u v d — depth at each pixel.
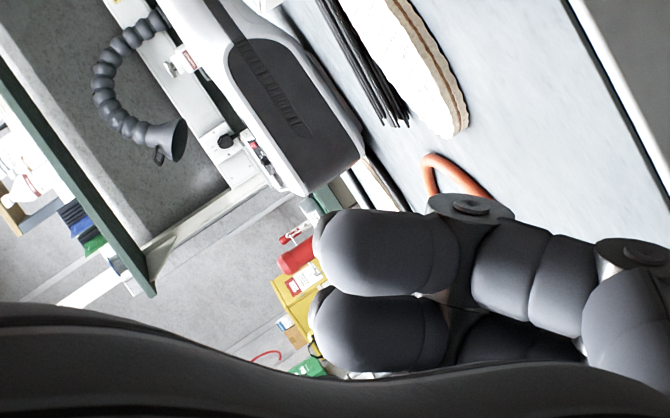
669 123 0.221
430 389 0.074
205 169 2.813
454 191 0.474
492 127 0.334
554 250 0.126
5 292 7.713
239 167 2.751
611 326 0.110
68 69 2.670
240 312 8.153
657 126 0.221
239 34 0.604
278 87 0.605
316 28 0.546
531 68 0.259
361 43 0.426
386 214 0.128
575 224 0.314
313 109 0.606
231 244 8.003
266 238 8.051
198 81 2.675
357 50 0.424
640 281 0.115
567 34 0.221
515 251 0.127
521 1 0.234
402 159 0.560
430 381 0.076
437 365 0.141
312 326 0.142
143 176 2.782
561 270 0.124
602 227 0.289
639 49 0.216
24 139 2.498
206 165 2.811
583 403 0.076
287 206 8.025
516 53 0.263
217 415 0.061
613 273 0.120
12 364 0.058
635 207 0.251
